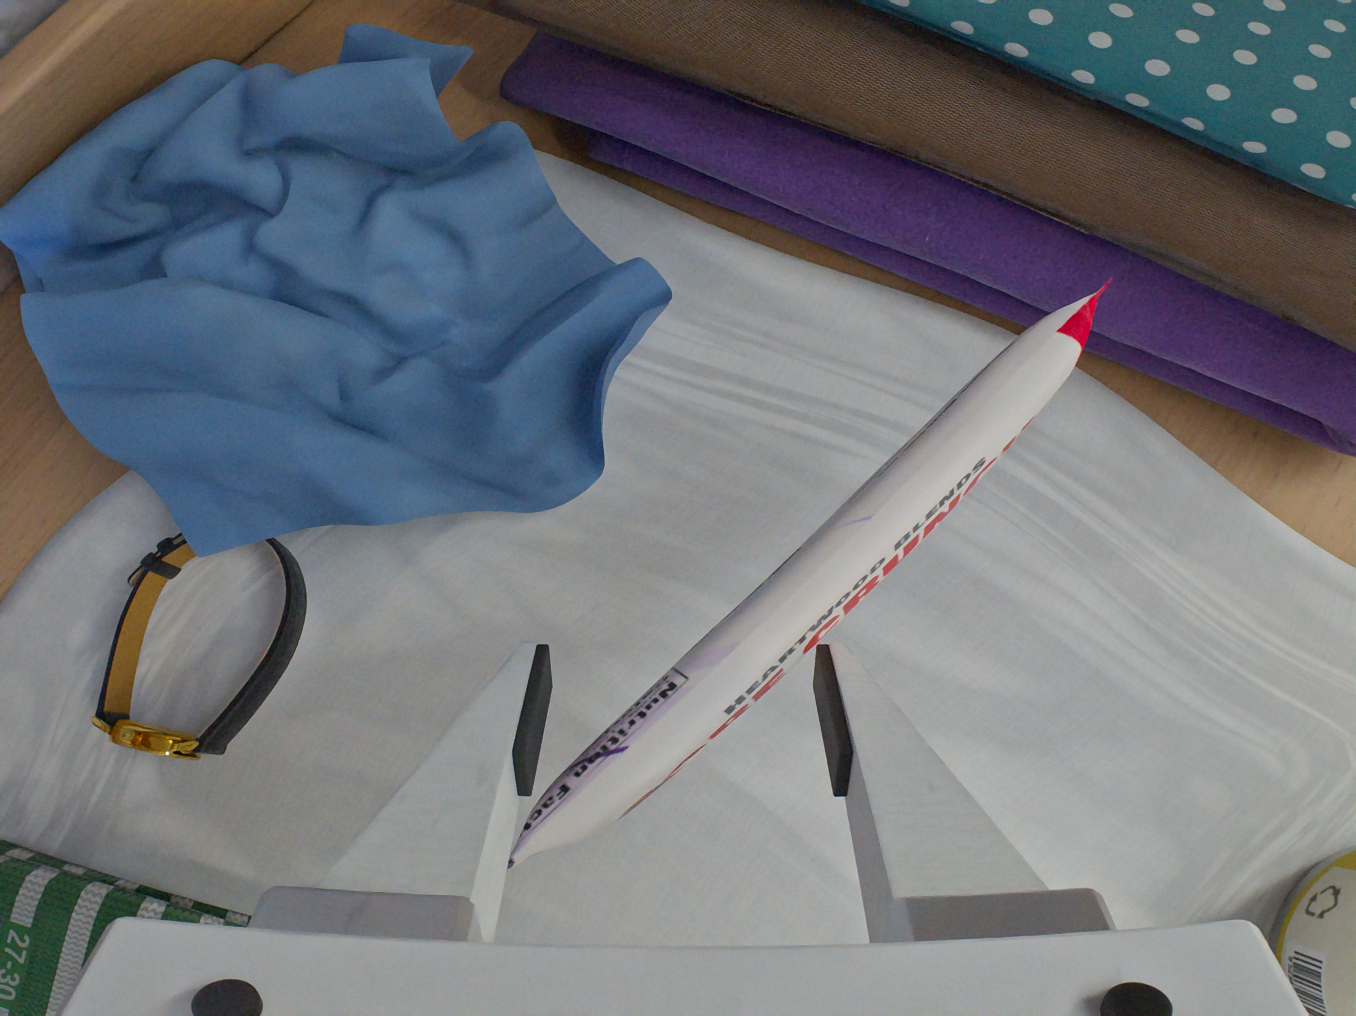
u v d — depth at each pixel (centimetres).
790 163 26.6
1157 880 24.4
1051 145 23.3
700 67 24.5
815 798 25.4
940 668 26.2
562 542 27.5
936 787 13.7
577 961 9.2
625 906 24.8
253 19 31.4
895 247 27.0
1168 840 24.6
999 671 26.1
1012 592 26.7
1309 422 26.4
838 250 29.0
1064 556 26.9
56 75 26.5
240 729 25.7
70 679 26.9
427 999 8.7
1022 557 26.9
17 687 26.9
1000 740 25.6
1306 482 27.2
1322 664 25.7
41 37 26.2
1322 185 20.9
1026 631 26.4
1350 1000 19.7
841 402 28.3
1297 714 25.3
